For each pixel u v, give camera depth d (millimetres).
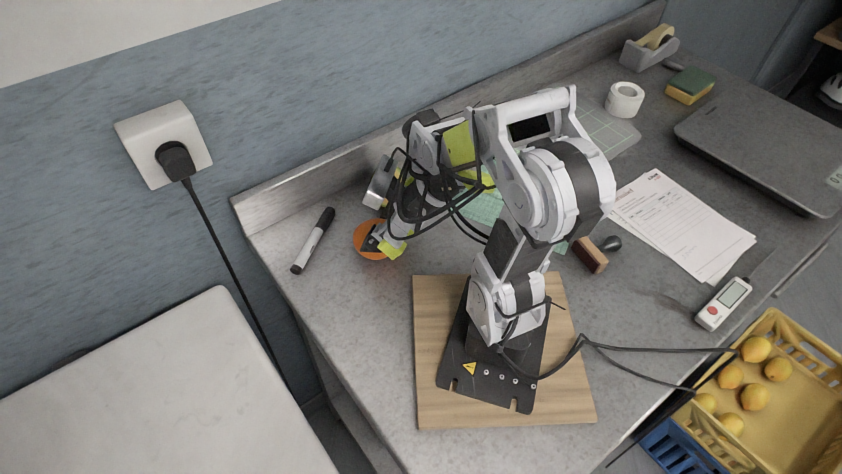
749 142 934
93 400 642
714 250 806
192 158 636
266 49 649
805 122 1022
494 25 894
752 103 1011
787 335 1336
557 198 382
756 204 876
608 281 769
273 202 797
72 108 550
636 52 1098
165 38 564
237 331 706
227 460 598
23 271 637
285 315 1075
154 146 594
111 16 517
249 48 634
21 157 550
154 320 717
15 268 628
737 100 1016
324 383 1237
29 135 541
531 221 406
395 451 608
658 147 967
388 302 740
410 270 776
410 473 593
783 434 1245
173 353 684
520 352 616
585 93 1074
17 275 636
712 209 862
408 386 659
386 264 783
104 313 763
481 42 901
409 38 789
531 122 466
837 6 2234
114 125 584
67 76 527
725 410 1281
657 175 913
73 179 602
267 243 806
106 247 691
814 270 1865
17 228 598
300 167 803
